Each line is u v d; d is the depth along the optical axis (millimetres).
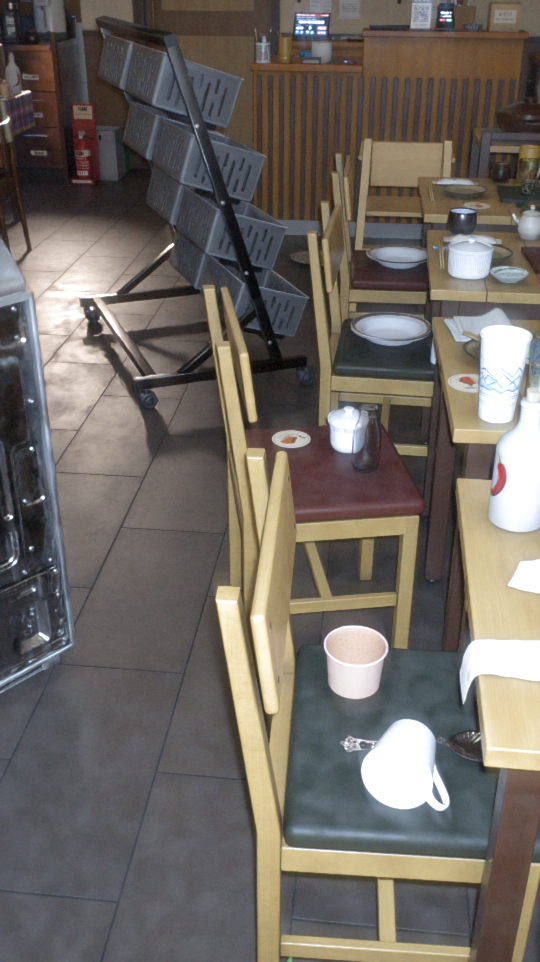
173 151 3267
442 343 2058
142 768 1914
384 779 1293
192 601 2409
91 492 2893
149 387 3389
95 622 2331
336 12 6609
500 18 4916
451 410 1756
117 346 3969
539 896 1659
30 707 2067
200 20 6798
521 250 2702
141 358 3541
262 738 1163
